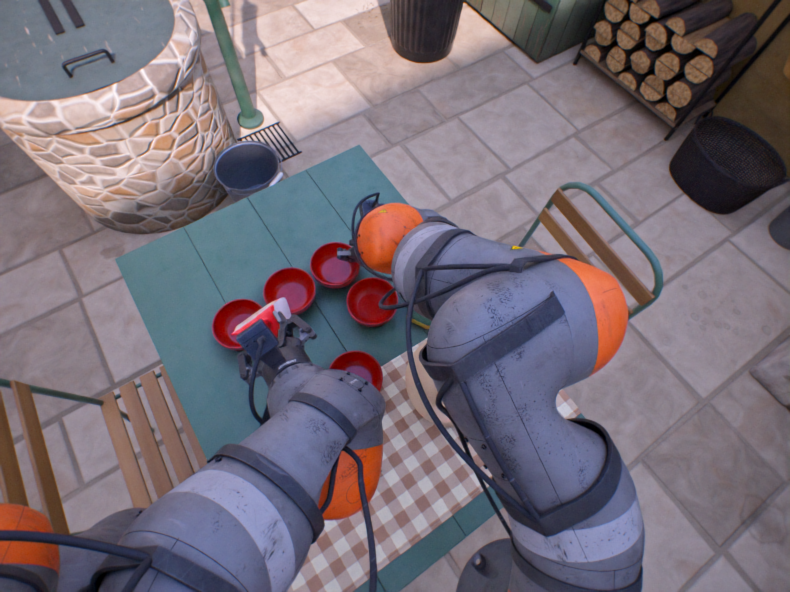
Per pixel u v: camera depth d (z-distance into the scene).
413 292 0.520
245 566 0.321
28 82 1.423
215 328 0.982
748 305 1.951
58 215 2.040
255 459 0.392
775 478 1.637
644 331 1.880
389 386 0.986
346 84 2.482
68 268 1.927
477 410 0.387
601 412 1.724
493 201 2.156
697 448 1.676
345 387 0.507
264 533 0.346
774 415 1.740
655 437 1.688
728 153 2.218
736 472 1.642
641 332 1.879
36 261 1.932
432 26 2.358
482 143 2.326
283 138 2.292
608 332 0.412
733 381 1.797
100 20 1.569
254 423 0.943
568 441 0.410
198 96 1.700
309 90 2.451
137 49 1.508
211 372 0.988
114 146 1.552
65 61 1.398
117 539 0.718
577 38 2.642
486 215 2.118
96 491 1.545
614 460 0.424
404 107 2.418
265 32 2.656
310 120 2.352
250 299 1.069
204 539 0.318
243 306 1.021
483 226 2.090
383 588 0.823
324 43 2.630
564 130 2.381
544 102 2.470
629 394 1.759
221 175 1.926
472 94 2.480
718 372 1.811
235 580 0.313
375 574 0.357
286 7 2.768
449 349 0.402
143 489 1.140
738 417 1.732
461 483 0.902
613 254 1.050
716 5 2.076
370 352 1.020
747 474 1.640
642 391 1.766
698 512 1.579
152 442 1.191
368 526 0.398
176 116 1.628
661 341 1.863
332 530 0.859
